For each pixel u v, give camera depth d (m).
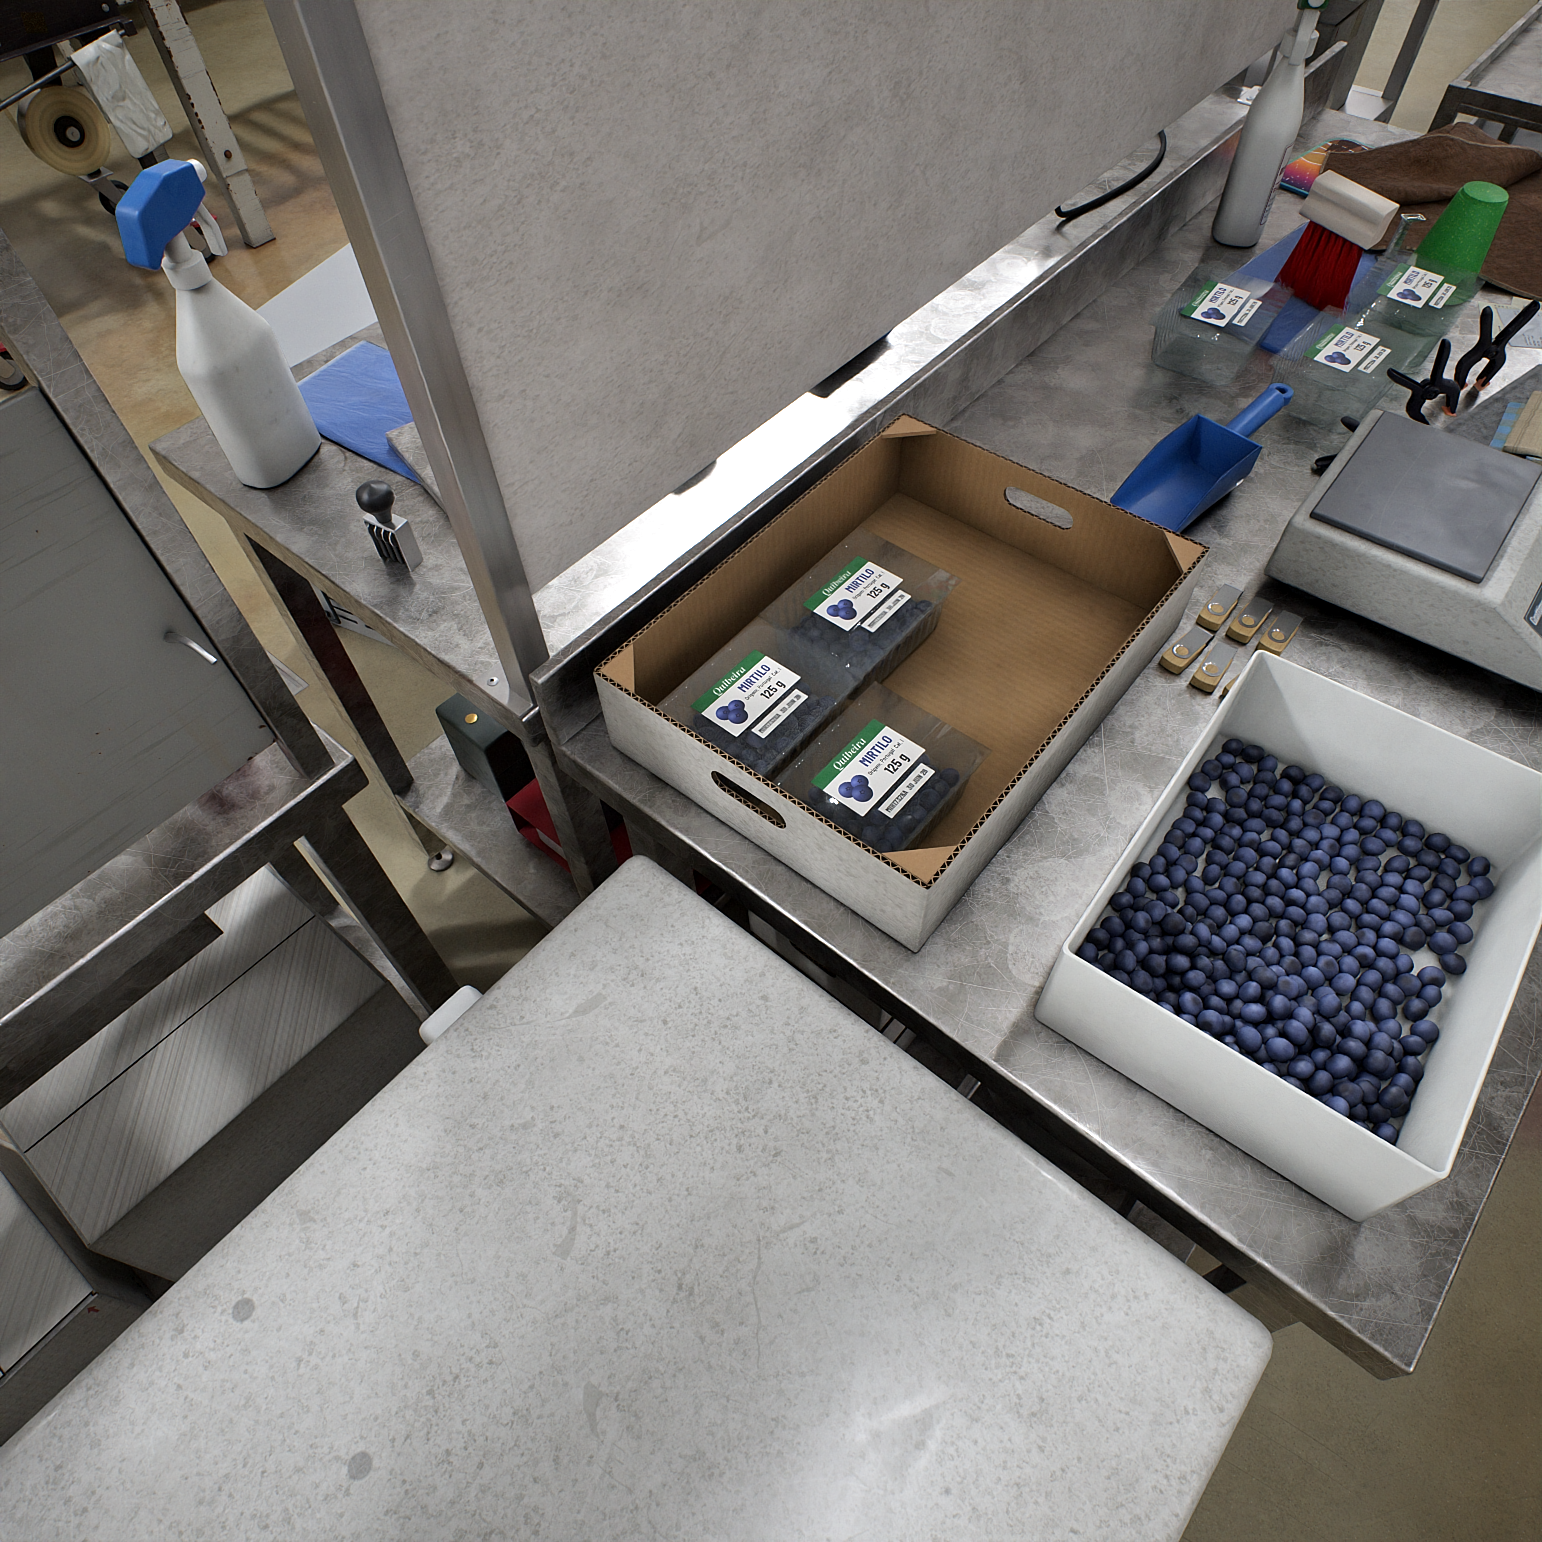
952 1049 0.694
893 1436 0.559
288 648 2.092
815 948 0.741
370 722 1.456
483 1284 0.609
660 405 0.792
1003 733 0.821
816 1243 0.618
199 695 0.705
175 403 2.604
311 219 3.153
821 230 0.832
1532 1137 1.464
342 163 0.516
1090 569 0.906
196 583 0.653
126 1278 1.206
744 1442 0.560
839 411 1.085
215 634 0.682
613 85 0.612
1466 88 1.460
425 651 0.903
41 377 0.528
